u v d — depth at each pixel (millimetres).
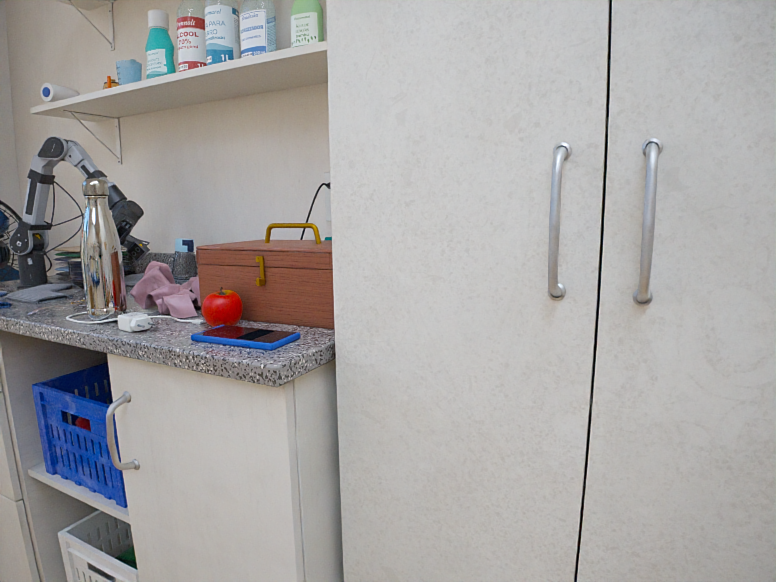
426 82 607
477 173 597
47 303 1083
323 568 783
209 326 852
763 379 494
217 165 1420
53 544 1190
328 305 819
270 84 1221
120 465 824
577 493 603
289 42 1248
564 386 590
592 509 597
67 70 1671
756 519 516
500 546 662
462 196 610
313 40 1074
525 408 616
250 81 1186
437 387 667
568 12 523
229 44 1179
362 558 774
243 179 1384
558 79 539
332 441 784
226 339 729
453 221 620
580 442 592
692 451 536
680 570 560
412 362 678
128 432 852
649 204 479
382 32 621
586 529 605
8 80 1841
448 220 623
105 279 865
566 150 539
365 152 659
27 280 1337
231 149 1387
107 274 866
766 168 465
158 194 1550
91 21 1577
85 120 1597
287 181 1318
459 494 678
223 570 797
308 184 1289
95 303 866
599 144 531
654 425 551
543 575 640
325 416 761
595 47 517
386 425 713
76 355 1229
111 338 782
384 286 678
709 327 511
